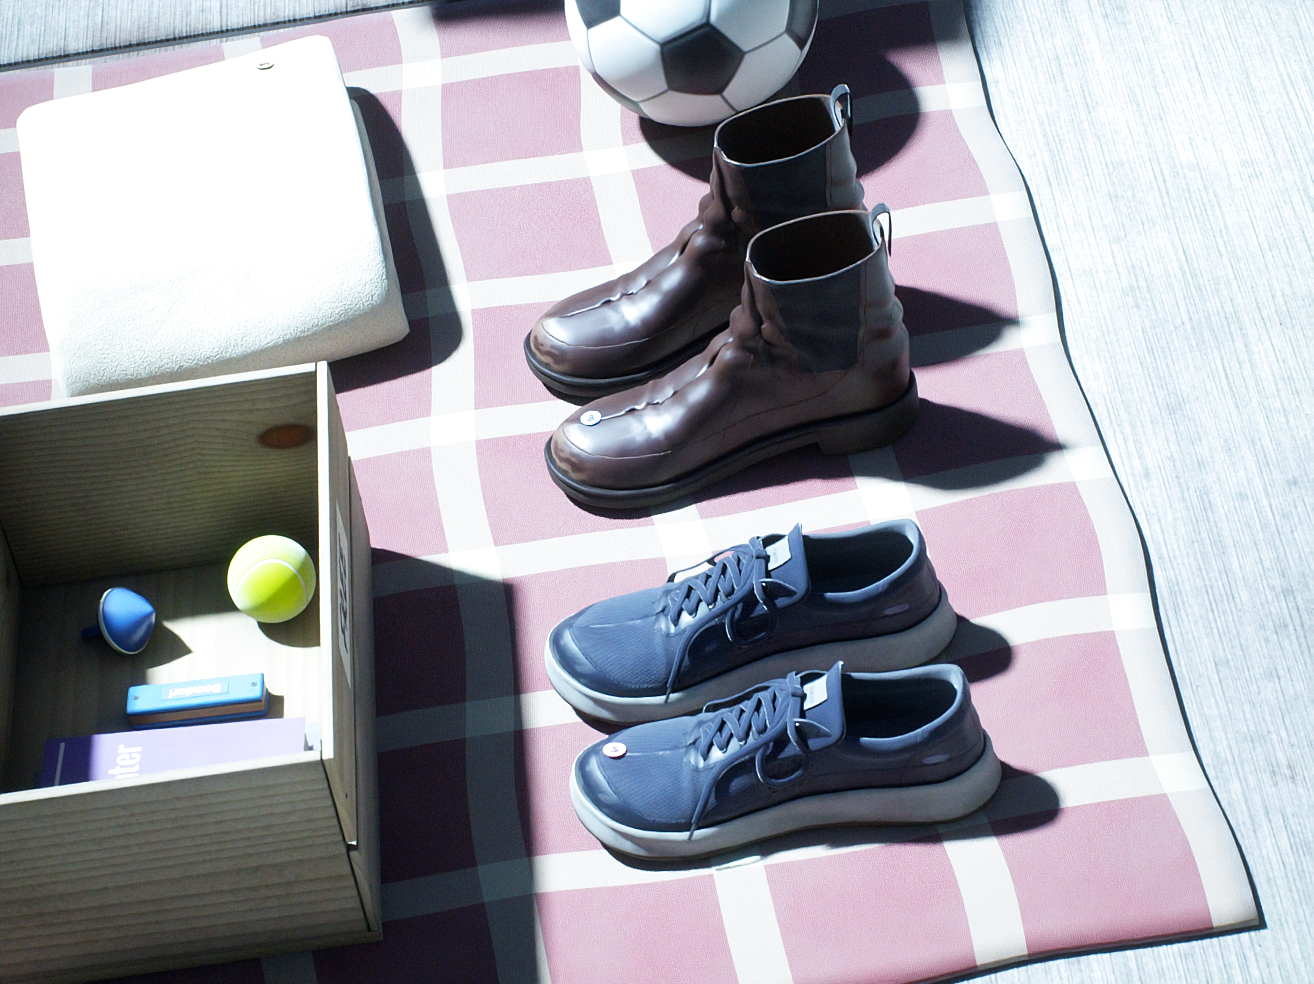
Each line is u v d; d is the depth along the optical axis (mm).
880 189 2864
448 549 2620
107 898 2288
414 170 2969
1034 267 2764
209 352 2740
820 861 2346
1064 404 2643
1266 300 2715
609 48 2846
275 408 2517
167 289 2749
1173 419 2630
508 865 2382
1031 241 2788
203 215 2785
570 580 2579
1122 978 2252
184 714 2491
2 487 2548
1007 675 2448
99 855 2258
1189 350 2684
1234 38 2965
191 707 2486
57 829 2237
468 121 3010
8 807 2218
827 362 2565
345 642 2361
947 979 2270
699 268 2689
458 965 2319
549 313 2727
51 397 2807
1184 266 2757
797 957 2286
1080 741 2392
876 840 2354
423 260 2878
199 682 2499
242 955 2341
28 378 2827
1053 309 2725
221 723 2497
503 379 2755
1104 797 2353
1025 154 2887
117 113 2931
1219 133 2874
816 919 2307
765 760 2327
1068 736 2397
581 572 2583
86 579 2621
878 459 2631
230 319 2744
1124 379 2670
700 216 2695
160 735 2428
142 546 2602
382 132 3014
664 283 2700
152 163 2882
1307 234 2766
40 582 2619
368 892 2305
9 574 2583
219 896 2296
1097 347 2701
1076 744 2391
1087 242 2794
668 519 2613
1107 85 2940
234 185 2835
